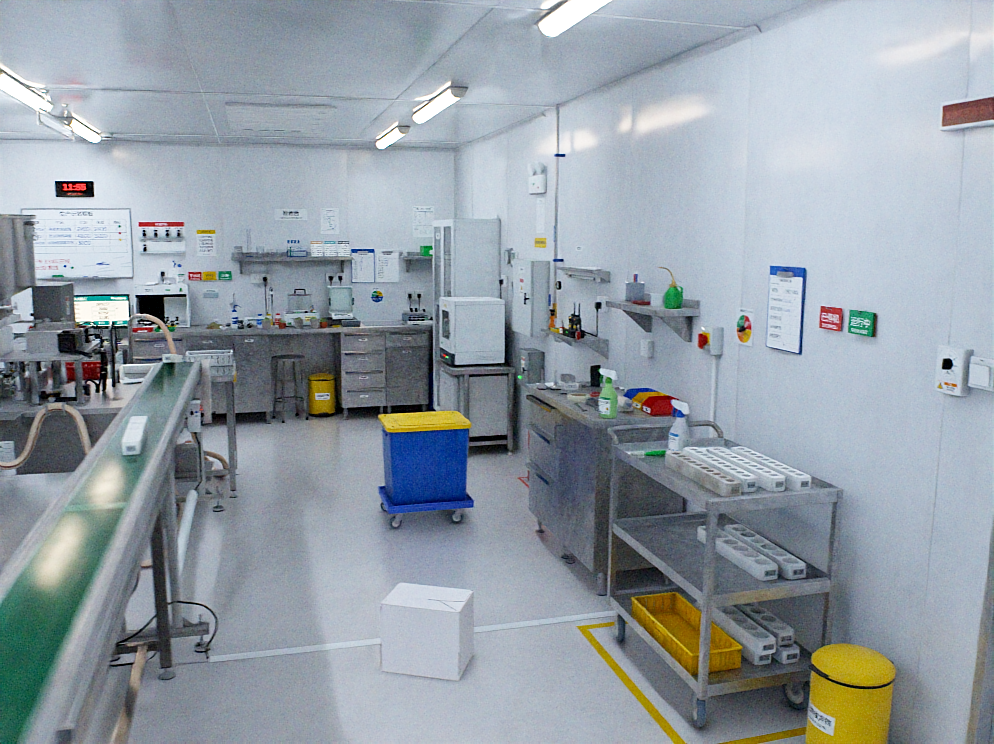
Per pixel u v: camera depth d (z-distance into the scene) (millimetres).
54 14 3174
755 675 2874
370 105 5541
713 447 3325
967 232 2405
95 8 3103
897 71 2641
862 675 2534
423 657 3259
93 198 7550
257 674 3270
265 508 5290
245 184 7880
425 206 8352
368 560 4454
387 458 5011
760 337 3451
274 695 3120
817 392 3105
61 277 7505
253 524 4993
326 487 5746
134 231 7683
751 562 3002
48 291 4759
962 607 2466
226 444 6905
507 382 6569
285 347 8134
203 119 6168
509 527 4977
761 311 3437
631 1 3044
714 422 3624
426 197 8344
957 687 2487
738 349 3611
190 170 7734
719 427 3594
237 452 6653
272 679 3235
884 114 2708
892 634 2758
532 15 3254
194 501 4970
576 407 4148
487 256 7001
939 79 2476
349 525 4993
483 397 6572
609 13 3214
